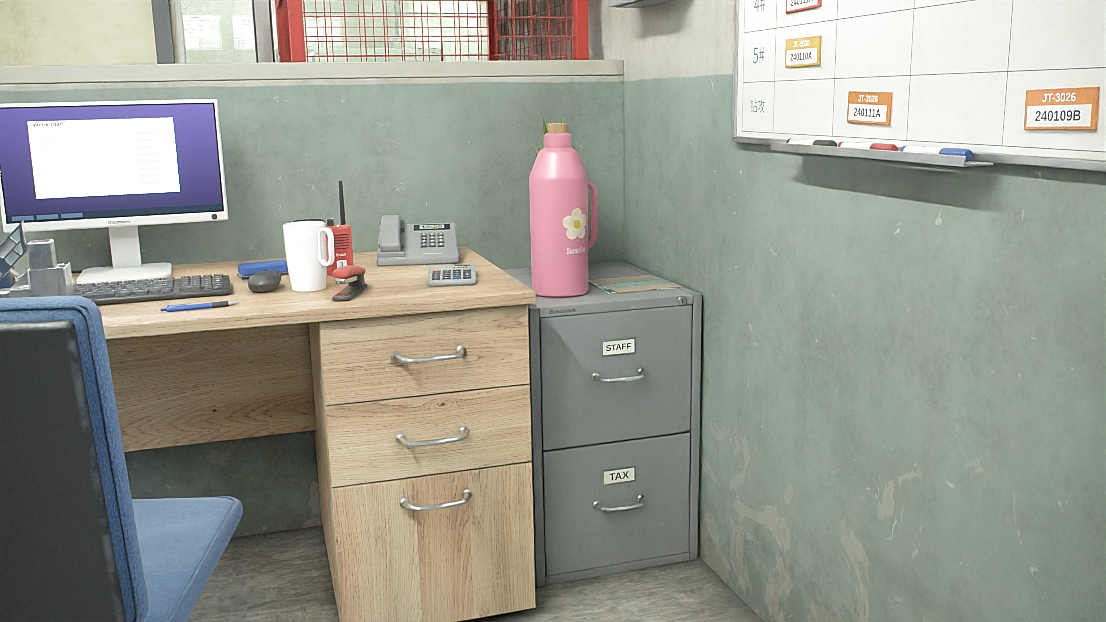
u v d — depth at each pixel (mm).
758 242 1922
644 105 2420
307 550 2393
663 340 2162
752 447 2018
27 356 1024
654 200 2409
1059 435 1217
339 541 1880
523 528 1996
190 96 2224
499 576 2002
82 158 2040
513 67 2439
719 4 1995
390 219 2300
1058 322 1204
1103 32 1086
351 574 1901
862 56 1521
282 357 2249
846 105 1574
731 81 1974
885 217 1524
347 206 2384
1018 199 1251
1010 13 1217
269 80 2270
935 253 1417
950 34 1326
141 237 2254
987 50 1261
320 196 2359
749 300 1978
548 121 2495
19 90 2114
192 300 1852
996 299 1305
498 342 1896
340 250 2084
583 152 2541
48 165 2019
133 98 2188
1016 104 1221
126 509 1124
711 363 2173
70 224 2049
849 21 1546
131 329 1664
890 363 1542
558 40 3039
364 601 1921
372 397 1841
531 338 2065
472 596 1992
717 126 2050
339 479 1854
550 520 2168
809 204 1732
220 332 2195
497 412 1925
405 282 1996
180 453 2382
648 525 2249
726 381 2109
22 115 1989
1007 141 1242
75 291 1850
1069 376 1194
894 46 1444
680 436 2227
